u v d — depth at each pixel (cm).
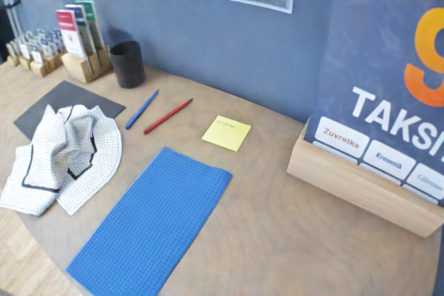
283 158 49.4
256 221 41.0
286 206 42.6
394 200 35.5
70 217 41.2
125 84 64.4
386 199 36.5
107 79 69.2
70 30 59.5
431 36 20.9
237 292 33.5
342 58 30.7
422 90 25.7
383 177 37.5
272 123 55.7
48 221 40.3
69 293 107.3
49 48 71.7
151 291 33.2
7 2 94.2
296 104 54.1
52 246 37.2
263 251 37.5
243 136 52.9
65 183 45.6
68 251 36.9
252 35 49.0
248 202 43.4
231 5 46.7
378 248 35.9
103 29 73.2
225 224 40.8
